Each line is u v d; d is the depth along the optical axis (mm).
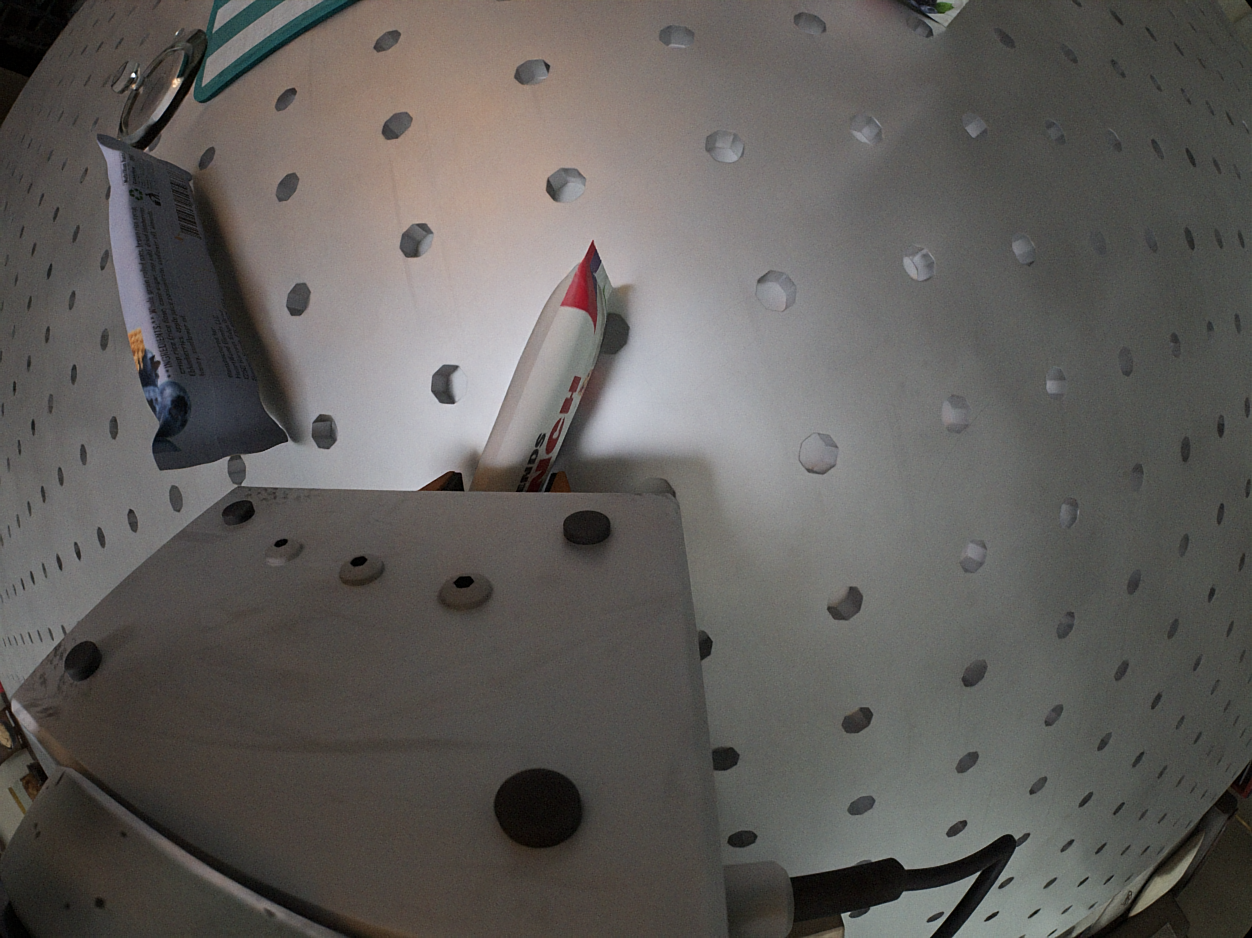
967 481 138
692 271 137
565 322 99
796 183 131
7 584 203
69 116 139
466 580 51
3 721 376
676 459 144
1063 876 161
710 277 137
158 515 163
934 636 145
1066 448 133
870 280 133
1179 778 147
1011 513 138
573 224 137
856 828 158
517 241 139
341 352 147
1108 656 141
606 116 131
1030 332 130
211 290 129
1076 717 146
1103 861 159
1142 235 116
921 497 140
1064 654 143
